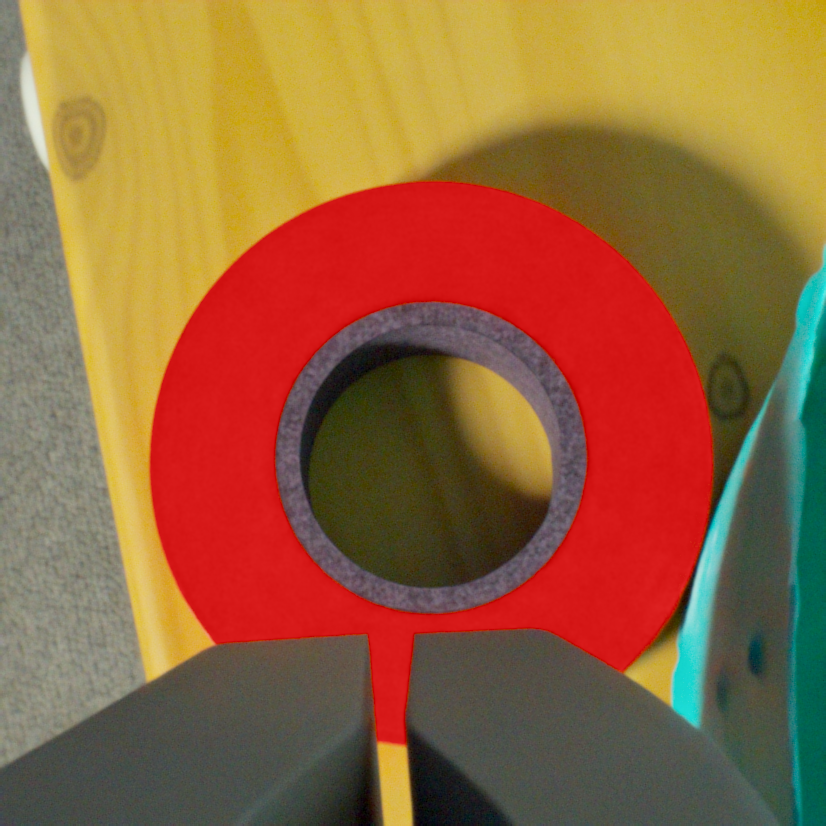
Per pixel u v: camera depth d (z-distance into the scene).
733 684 0.177
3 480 1.088
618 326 0.260
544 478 0.275
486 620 0.252
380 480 0.276
